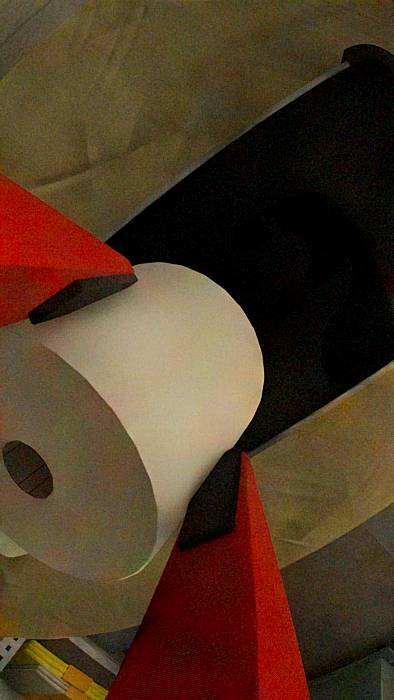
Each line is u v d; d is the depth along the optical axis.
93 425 0.070
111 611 0.316
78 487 0.076
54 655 0.802
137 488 0.070
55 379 0.070
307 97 0.189
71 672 0.783
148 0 0.224
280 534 0.273
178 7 0.222
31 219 0.050
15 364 0.073
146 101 0.239
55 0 0.310
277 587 0.060
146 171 0.247
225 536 0.068
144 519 0.072
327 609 1.267
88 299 0.077
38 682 0.725
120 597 0.311
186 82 0.233
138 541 0.075
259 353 0.115
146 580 0.302
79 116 0.248
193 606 0.053
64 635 0.338
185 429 0.079
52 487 0.086
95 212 0.258
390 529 1.161
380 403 0.245
